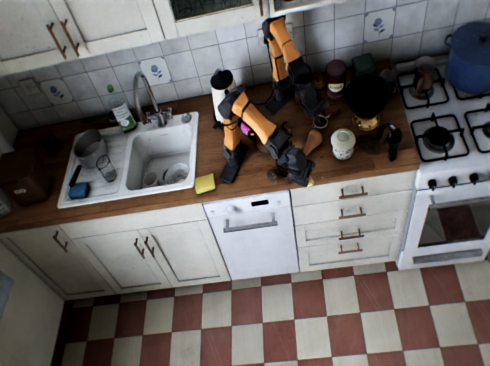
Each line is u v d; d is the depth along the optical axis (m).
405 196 1.989
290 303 2.538
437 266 2.469
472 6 1.946
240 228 2.057
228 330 2.532
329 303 2.489
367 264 2.563
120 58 2.126
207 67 2.172
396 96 2.009
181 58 2.130
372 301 2.442
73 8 1.584
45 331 2.541
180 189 1.992
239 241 2.255
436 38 2.066
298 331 2.442
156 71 2.185
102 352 2.628
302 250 2.335
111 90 2.073
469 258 2.359
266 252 2.341
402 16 1.978
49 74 2.191
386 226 2.187
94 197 2.076
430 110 1.988
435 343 2.258
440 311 2.336
